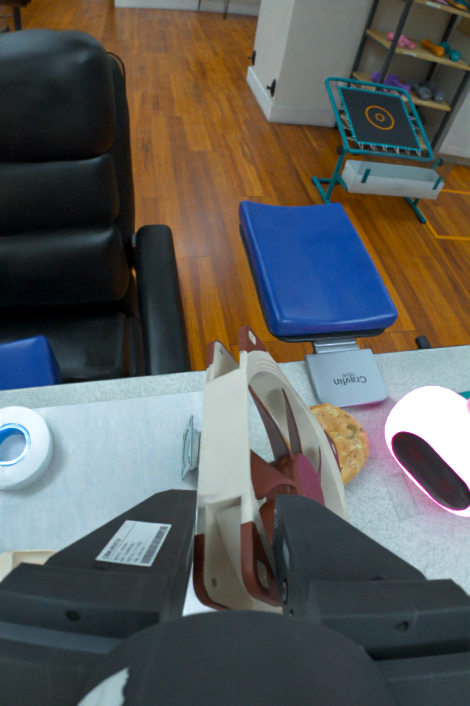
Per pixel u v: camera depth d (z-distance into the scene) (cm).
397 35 167.0
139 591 7.5
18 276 64.4
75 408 41.1
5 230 59.2
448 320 163.2
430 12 186.0
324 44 197.8
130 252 75.4
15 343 58.2
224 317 145.2
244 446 16.2
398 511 40.6
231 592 14.4
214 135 215.9
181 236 164.9
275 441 22.5
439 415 36.8
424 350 53.1
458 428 35.7
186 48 299.2
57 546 33.7
